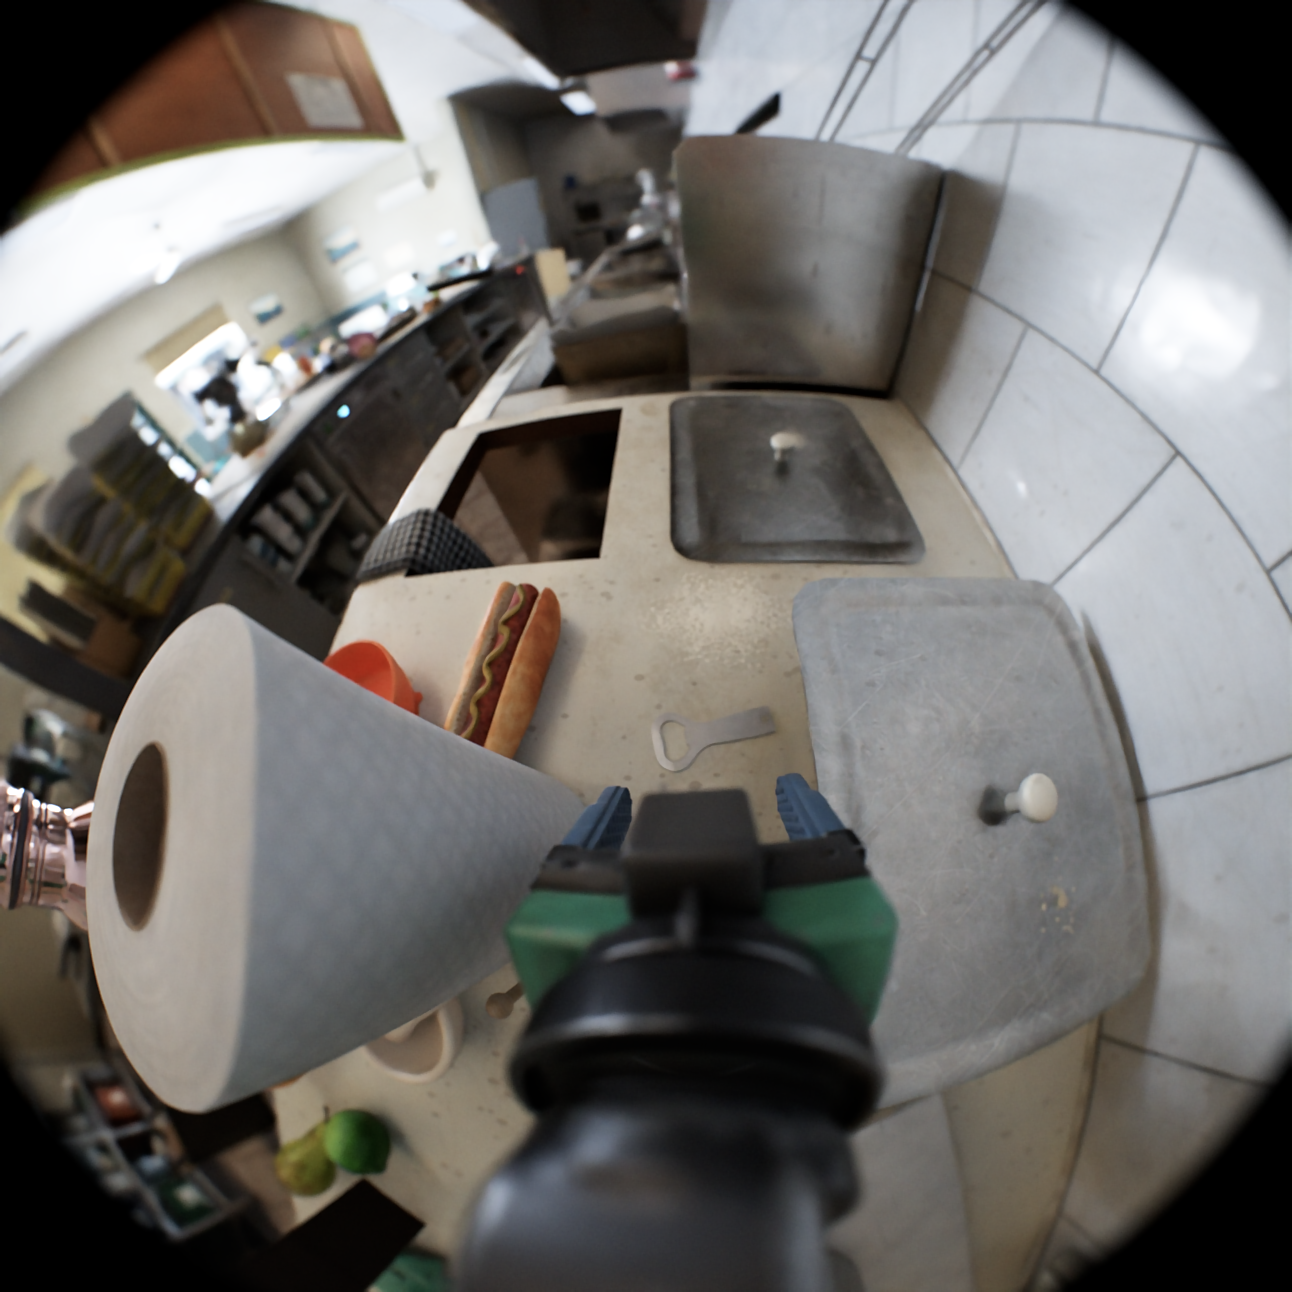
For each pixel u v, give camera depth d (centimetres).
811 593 23.2
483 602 34.6
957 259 22.5
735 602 31.2
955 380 31.3
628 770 25.9
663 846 6.0
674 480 38.8
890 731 18.9
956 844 15.3
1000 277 18.4
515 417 52.0
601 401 50.6
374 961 5.0
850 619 22.4
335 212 260.7
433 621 34.4
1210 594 8.3
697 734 26.4
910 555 31.0
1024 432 23.4
